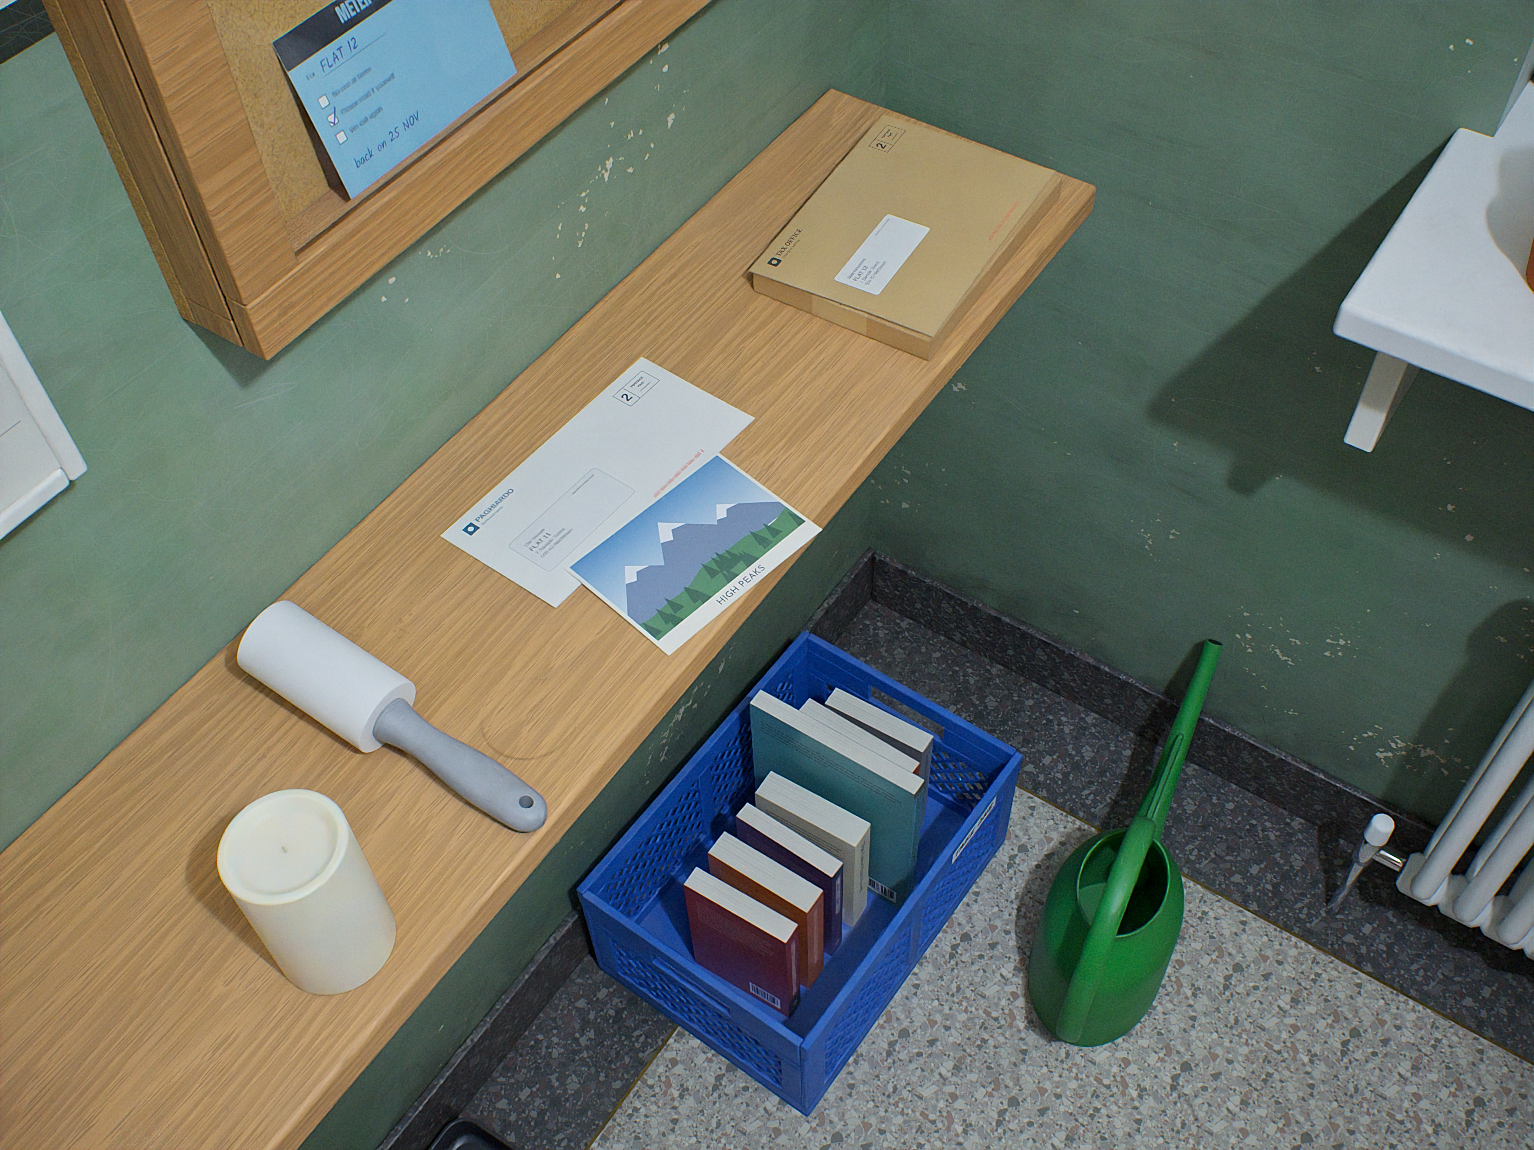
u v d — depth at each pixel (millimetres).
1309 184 1295
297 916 791
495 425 1142
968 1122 1668
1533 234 1106
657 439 1126
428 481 1110
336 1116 1465
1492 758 1421
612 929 1649
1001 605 1963
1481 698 1585
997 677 2027
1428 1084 1679
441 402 1110
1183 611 1764
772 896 1627
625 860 1685
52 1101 836
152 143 747
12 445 756
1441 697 1618
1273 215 1336
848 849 1662
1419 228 1113
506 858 919
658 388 1158
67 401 828
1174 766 1763
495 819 936
